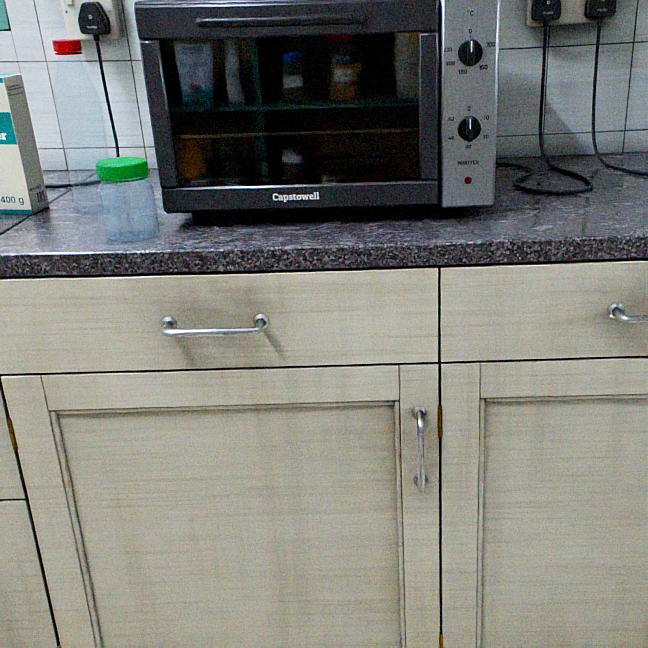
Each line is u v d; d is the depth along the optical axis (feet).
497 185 4.669
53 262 3.729
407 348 3.884
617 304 3.788
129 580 4.441
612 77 5.191
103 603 4.499
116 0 5.027
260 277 3.750
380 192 3.953
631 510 4.259
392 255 3.707
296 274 3.744
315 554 4.375
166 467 4.170
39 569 4.380
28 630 4.535
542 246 3.690
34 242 3.873
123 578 4.436
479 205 3.989
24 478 4.166
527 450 4.125
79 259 3.722
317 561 4.392
